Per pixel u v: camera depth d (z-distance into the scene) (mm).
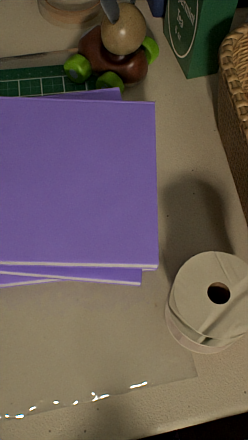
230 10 440
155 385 356
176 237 418
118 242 349
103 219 358
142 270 376
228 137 429
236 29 413
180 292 330
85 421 342
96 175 377
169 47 536
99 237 350
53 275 354
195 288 332
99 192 369
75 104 413
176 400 351
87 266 348
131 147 392
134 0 448
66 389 352
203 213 431
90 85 498
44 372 357
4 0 564
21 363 360
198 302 327
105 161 384
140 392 353
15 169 377
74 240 348
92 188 371
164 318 381
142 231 354
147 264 342
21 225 352
